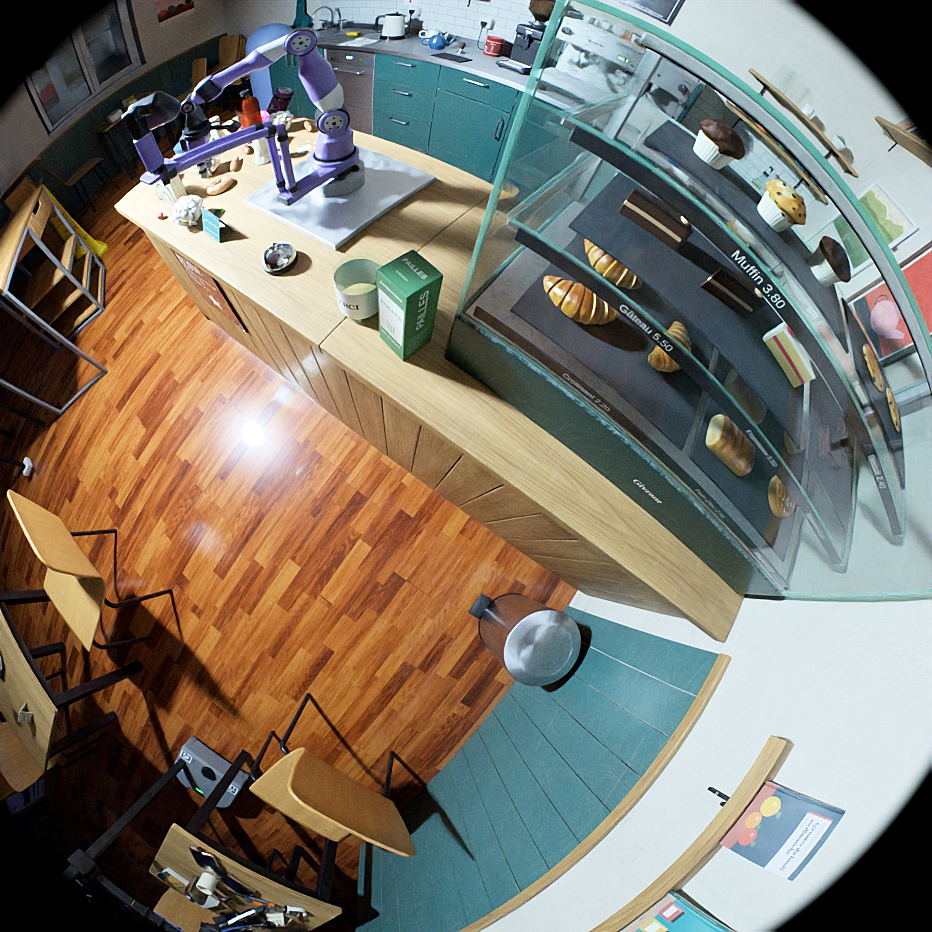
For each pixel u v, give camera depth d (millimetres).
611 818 484
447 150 1745
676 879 191
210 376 1496
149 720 1060
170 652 1193
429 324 604
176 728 1090
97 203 1599
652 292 599
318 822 772
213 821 950
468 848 704
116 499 1290
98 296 1400
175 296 1547
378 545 1466
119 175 1694
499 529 1328
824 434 397
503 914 360
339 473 1503
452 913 435
